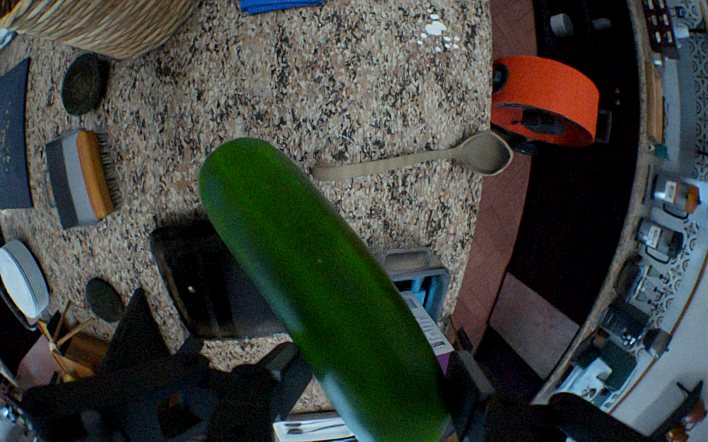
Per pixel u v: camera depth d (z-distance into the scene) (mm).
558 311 1240
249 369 57
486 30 365
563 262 1265
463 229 463
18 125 165
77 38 117
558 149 1312
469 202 450
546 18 1204
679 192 559
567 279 1219
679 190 560
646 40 541
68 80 189
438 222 444
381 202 408
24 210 217
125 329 250
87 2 85
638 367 739
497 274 1835
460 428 55
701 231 480
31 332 624
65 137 231
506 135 1435
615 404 784
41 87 181
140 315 319
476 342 2065
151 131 292
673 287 655
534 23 1320
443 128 398
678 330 510
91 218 287
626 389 755
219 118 316
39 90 180
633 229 825
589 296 1021
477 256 1712
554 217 1366
